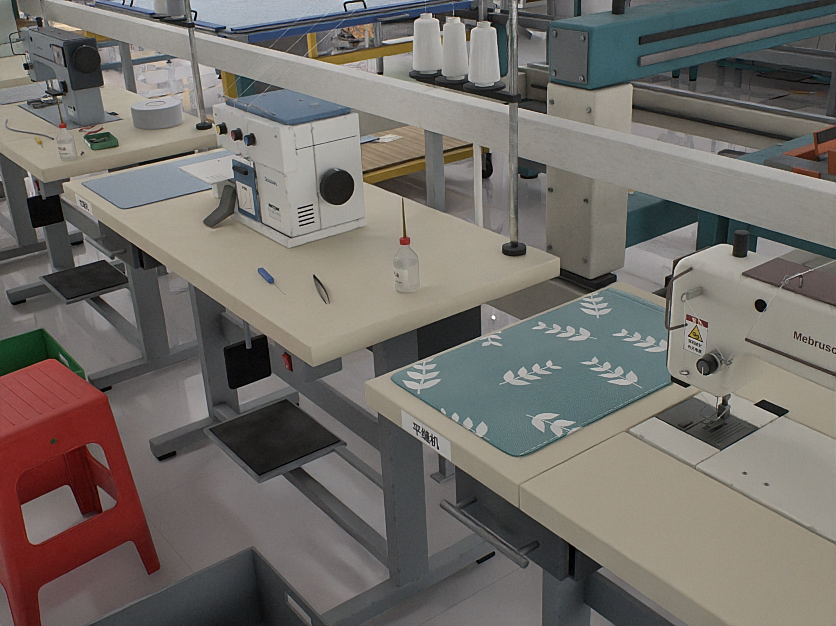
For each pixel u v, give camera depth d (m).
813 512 1.101
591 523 1.105
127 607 1.831
